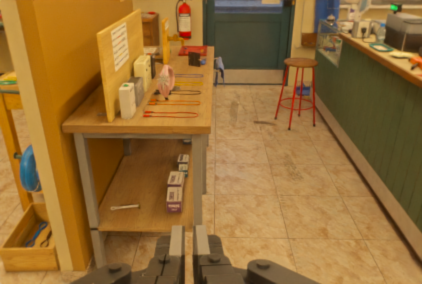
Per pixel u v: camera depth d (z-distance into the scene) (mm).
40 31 1311
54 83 1428
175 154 2406
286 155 3020
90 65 1835
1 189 2567
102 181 2049
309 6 4275
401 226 2053
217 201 2439
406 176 2008
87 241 1817
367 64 2543
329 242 2082
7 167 2842
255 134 3388
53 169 1545
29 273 1874
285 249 2031
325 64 3519
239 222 2242
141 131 1486
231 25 4429
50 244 2053
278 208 2369
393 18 2507
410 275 1863
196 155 1562
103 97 1782
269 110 3937
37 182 1665
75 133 1530
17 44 1320
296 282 127
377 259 1963
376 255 1990
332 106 3295
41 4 1316
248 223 2233
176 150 2458
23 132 3427
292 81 4669
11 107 2039
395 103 2144
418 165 1890
